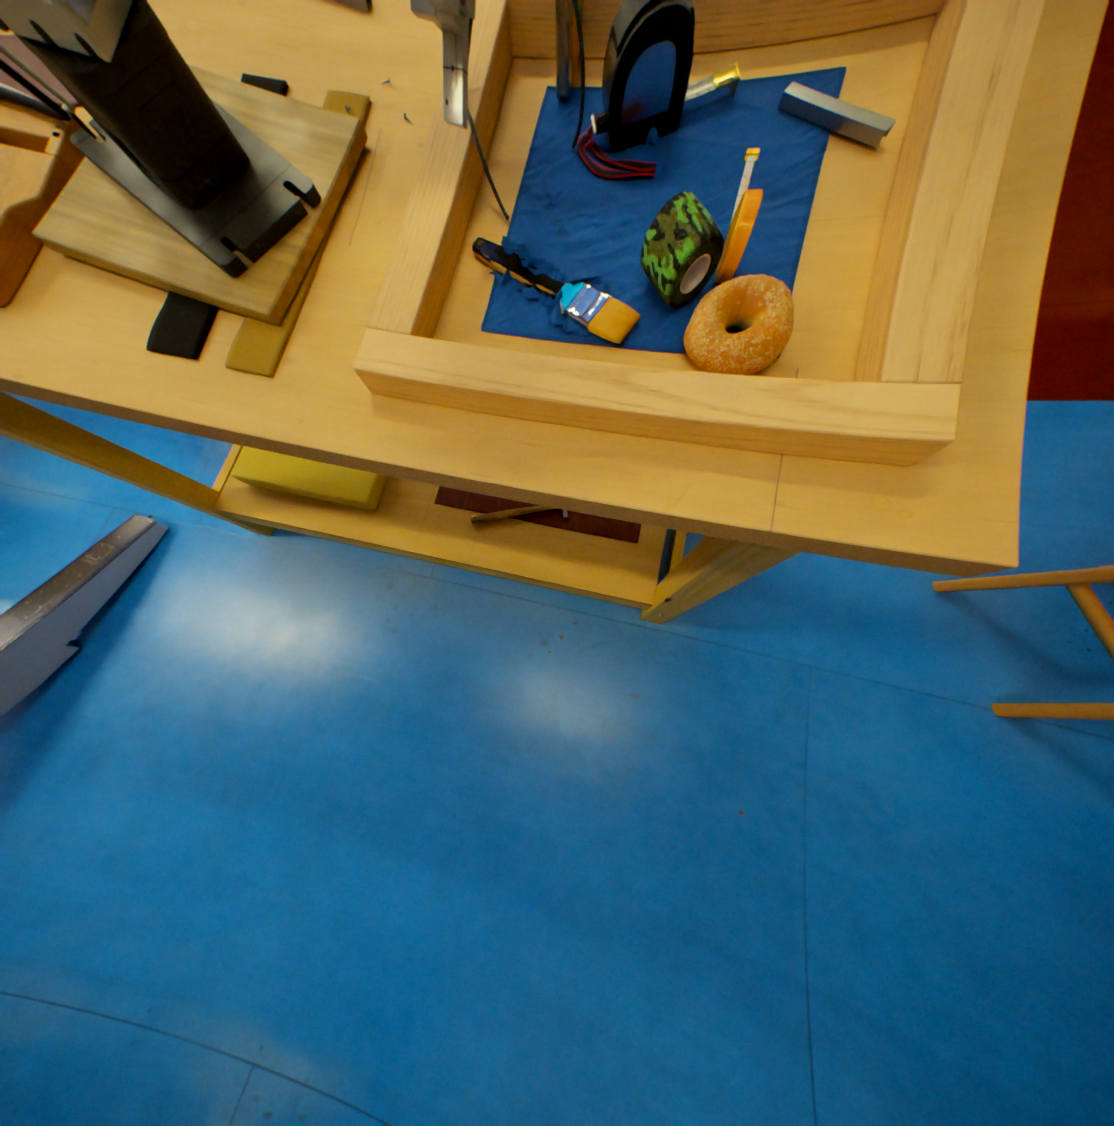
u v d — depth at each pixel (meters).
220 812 1.111
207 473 1.407
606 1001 0.920
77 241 0.409
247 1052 0.979
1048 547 1.064
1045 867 0.914
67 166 0.436
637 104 0.371
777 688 1.036
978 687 0.999
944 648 1.025
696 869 0.957
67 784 1.177
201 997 1.015
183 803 1.129
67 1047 1.028
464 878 1.004
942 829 0.938
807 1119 0.858
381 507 1.076
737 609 1.097
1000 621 1.030
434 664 1.149
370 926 1.004
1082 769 0.949
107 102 0.342
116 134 0.368
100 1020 1.031
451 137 0.382
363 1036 0.957
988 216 0.298
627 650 1.099
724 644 1.076
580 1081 0.898
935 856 0.928
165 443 1.453
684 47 0.351
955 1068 0.859
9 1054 1.040
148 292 0.413
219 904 1.056
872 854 0.936
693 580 0.613
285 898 1.041
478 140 0.380
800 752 0.995
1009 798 0.944
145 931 1.063
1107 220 1.265
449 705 1.114
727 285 0.312
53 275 0.425
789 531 0.288
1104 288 1.218
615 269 0.365
